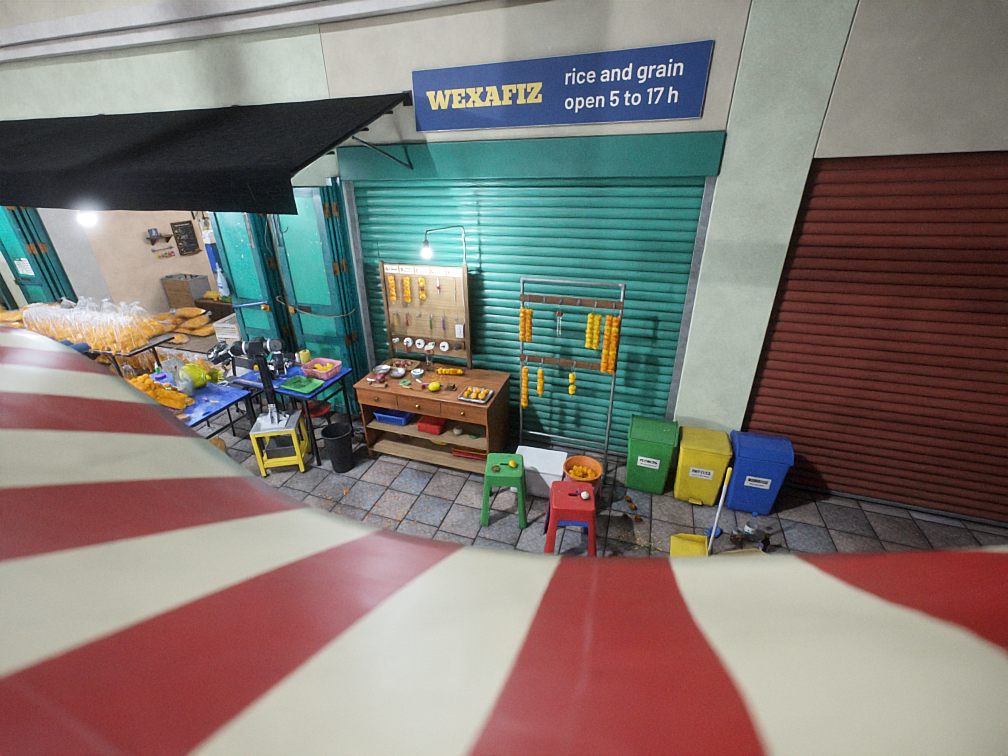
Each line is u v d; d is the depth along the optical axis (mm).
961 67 2375
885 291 2924
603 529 3316
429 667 284
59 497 428
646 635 311
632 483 3674
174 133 3417
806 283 3052
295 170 2395
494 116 3199
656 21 2695
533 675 271
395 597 384
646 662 268
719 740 175
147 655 270
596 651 295
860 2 2397
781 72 2604
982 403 3020
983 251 2700
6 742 203
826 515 3387
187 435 704
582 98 2970
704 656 262
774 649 252
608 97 2919
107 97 4310
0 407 535
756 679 218
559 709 229
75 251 5713
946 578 329
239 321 4616
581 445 4204
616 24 2764
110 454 543
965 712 171
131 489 493
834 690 194
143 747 210
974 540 3171
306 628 320
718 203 2970
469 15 3008
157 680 252
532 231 3534
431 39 3146
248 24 3447
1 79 4668
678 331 3478
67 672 247
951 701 176
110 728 218
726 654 258
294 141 2852
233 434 4550
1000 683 187
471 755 196
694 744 176
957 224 2687
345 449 3882
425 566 469
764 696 200
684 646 283
